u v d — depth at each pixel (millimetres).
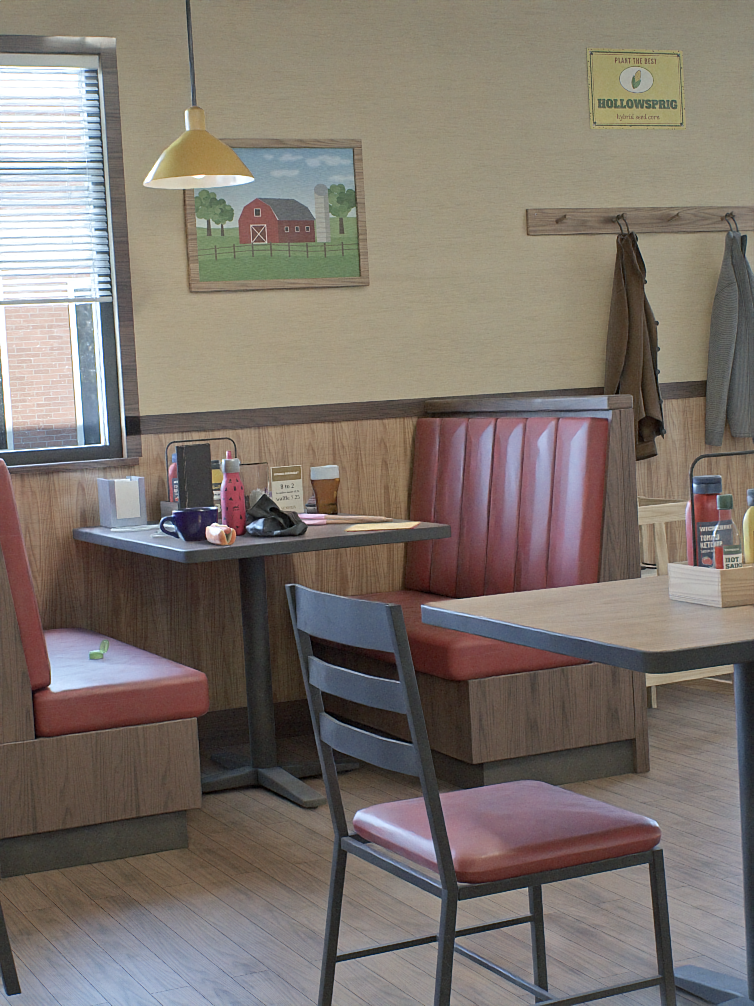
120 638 5632
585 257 6285
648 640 2633
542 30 6181
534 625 2854
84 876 4323
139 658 4727
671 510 5543
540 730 4939
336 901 2964
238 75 5727
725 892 3898
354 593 5962
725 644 2572
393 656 5156
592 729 5009
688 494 6501
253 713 5176
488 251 6125
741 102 6535
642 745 5080
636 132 6354
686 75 6432
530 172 6181
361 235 5900
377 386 5970
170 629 5700
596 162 6290
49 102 5488
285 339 5827
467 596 5583
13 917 4014
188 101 5661
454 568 5675
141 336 5625
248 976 3524
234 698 5799
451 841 2720
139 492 5390
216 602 5761
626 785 4941
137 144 5597
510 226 6157
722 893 3892
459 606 3138
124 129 5578
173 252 5659
